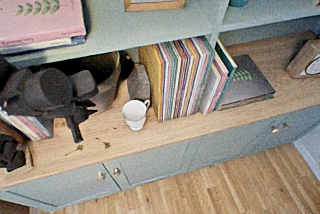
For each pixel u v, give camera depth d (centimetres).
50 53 46.1
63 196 97.5
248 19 54.1
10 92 30.0
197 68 56.8
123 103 82.0
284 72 92.5
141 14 54.8
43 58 46.0
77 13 46.6
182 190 126.1
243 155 129.7
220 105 77.1
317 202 123.3
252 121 78.4
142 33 50.4
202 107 78.1
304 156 137.4
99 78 83.7
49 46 45.3
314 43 79.1
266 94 79.6
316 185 128.8
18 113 33.4
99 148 71.5
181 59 52.3
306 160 136.5
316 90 87.0
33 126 65.2
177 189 126.4
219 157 119.4
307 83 89.1
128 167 88.6
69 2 49.0
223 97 77.9
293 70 88.9
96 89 38.6
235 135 93.2
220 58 66.0
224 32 94.3
